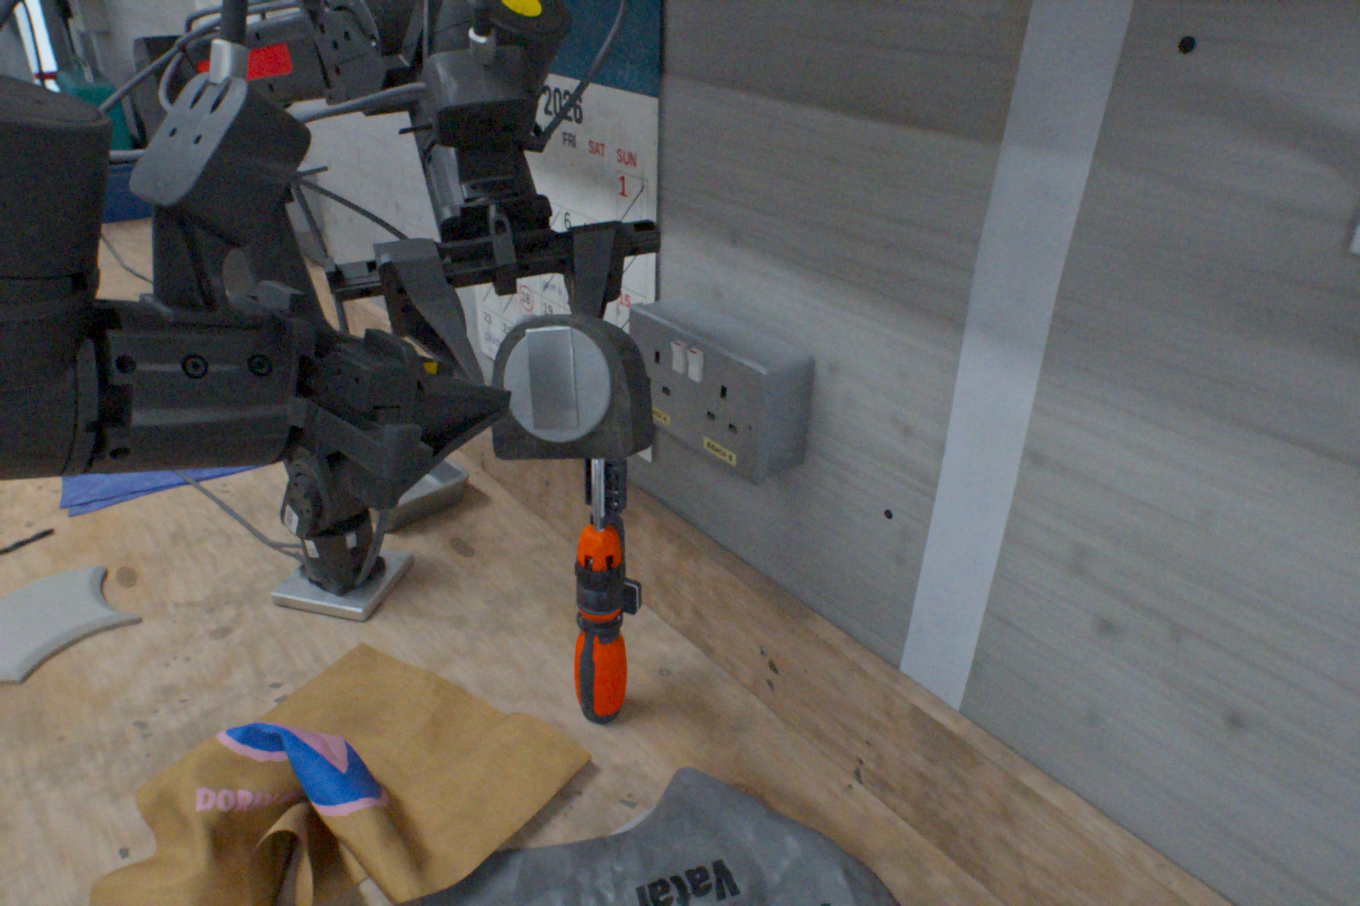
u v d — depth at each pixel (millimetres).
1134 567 478
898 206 529
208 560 882
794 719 714
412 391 322
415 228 1052
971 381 523
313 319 379
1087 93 428
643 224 513
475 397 378
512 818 615
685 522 783
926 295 531
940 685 609
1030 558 526
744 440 621
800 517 672
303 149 303
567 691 745
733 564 733
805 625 671
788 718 719
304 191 1251
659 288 726
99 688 732
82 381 275
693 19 614
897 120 513
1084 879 535
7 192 237
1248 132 383
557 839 624
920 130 503
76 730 693
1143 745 503
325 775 576
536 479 946
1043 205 460
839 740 677
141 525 928
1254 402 410
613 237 473
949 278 516
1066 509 499
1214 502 436
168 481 998
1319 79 359
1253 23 371
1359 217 358
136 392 286
